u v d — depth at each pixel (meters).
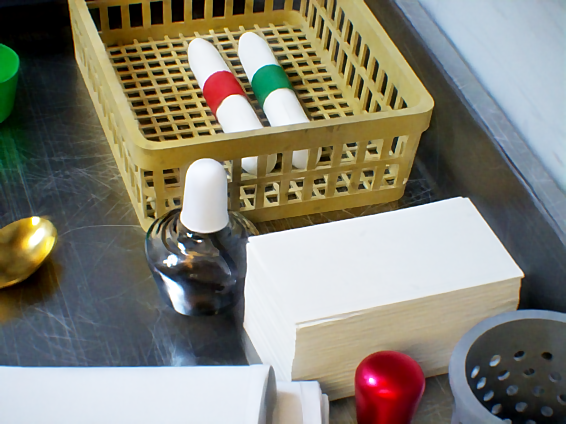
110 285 1.104
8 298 1.085
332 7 1.329
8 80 1.226
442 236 1.043
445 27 1.260
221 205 1.044
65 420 0.931
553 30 1.074
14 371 0.964
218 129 1.264
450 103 1.167
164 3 1.357
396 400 0.903
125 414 0.928
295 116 1.225
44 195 1.184
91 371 0.955
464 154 1.156
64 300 1.088
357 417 0.935
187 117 1.273
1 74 1.277
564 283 1.023
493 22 1.169
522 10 1.117
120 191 1.193
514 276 1.013
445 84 1.171
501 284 1.018
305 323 0.968
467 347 0.866
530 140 1.138
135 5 1.405
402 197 1.208
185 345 1.058
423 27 1.224
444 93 1.176
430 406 1.024
